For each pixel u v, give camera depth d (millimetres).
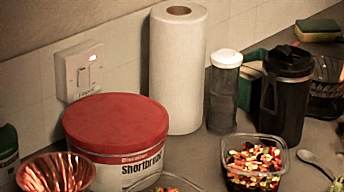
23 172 1055
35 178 1074
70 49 1209
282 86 1203
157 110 1187
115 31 1291
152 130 1132
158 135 1120
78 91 1227
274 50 1194
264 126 1268
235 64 1240
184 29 1200
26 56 1154
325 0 1845
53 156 1091
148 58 1388
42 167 1084
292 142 1266
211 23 1504
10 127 1067
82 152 1116
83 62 1211
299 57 1243
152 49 1246
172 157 1243
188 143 1283
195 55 1234
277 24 1708
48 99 1225
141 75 1391
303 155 1255
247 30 1618
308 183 1187
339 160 1249
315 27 1672
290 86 1201
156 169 1165
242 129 1330
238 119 1361
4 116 1042
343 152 1272
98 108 1187
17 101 1174
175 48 1217
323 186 1181
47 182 1087
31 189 1056
